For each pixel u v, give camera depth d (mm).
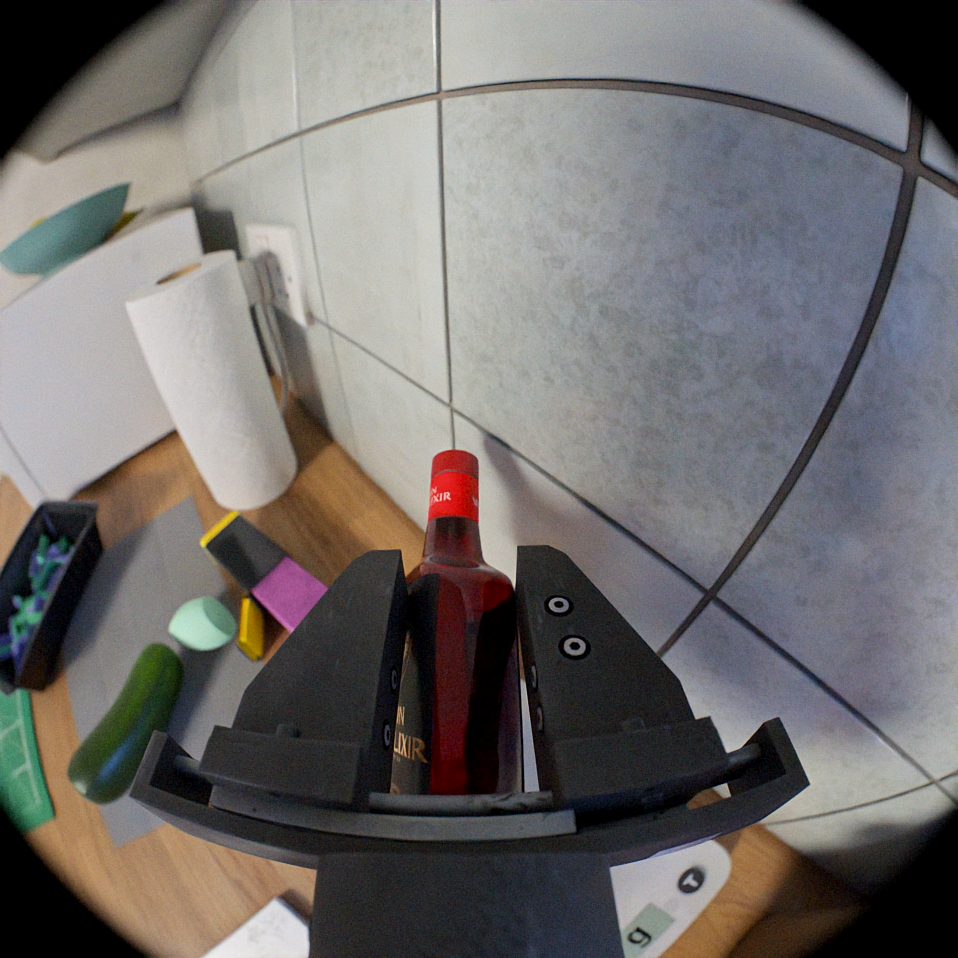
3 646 201
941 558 61
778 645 124
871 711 90
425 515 331
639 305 109
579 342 134
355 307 247
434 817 62
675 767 61
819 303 68
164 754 63
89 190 420
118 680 235
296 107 175
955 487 54
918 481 63
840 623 96
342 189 189
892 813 81
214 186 403
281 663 92
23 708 182
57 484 340
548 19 65
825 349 73
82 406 332
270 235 284
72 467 350
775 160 57
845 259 57
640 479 143
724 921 126
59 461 332
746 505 112
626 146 82
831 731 109
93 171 400
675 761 62
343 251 223
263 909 134
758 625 126
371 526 361
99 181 426
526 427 179
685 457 123
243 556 295
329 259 242
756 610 125
